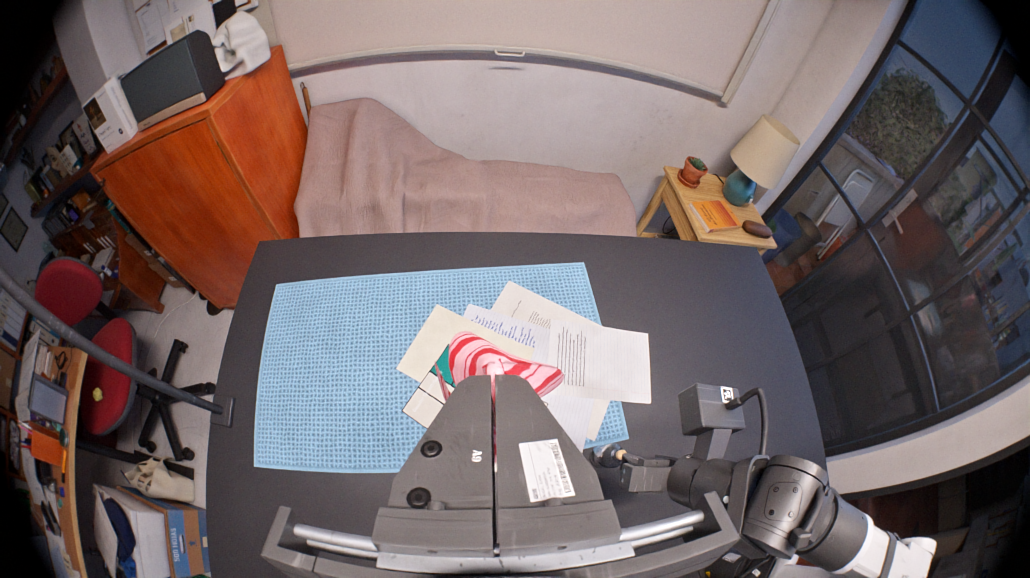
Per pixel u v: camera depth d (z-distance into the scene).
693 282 0.724
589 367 0.584
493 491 0.100
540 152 1.240
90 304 0.468
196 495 0.766
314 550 0.078
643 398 0.569
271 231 0.815
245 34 0.444
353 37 0.693
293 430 0.452
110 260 0.816
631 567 0.066
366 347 0.550
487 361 0.155
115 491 0.383
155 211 0.585
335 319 0.566
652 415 0.554
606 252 0.731
